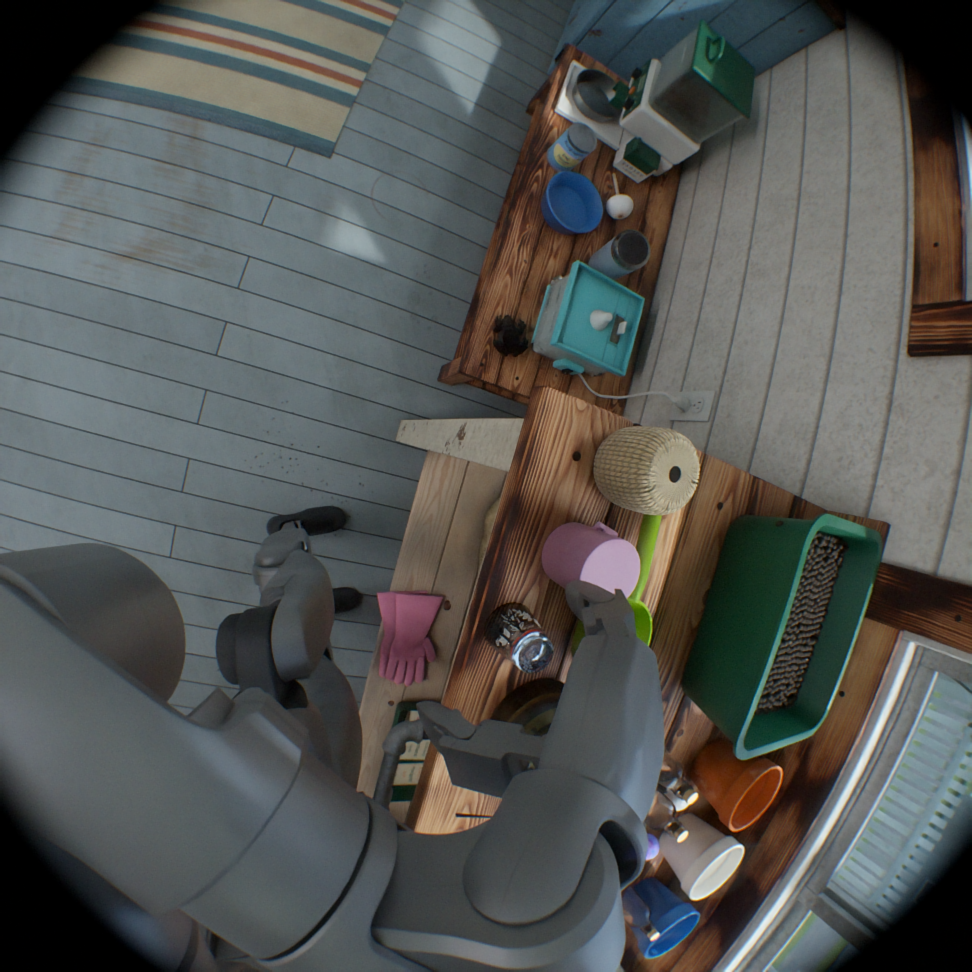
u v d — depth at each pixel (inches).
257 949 2.89
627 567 13.23
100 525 34.97
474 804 15.50
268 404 40.04
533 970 3.13
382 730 39.14
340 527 43.89
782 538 15.52
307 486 42.64
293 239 38.39
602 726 6.06
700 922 20.11
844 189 24.52
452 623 40.39
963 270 16.58
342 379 42.47
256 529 41.19
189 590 39.21
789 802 19.21
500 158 44.97
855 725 17.74
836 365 24.19
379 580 46.97
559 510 14.91
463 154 43.31
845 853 17.17
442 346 45.95
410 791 40.70
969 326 16.29
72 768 2.52
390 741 16.04
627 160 37.41
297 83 35.08
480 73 42.19
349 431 43.51
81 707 2.70
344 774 20.23
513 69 43.53
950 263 17.24
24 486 31.34
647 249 30.62
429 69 39.97
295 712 16.94
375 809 4.53
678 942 19.03
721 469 17.92
